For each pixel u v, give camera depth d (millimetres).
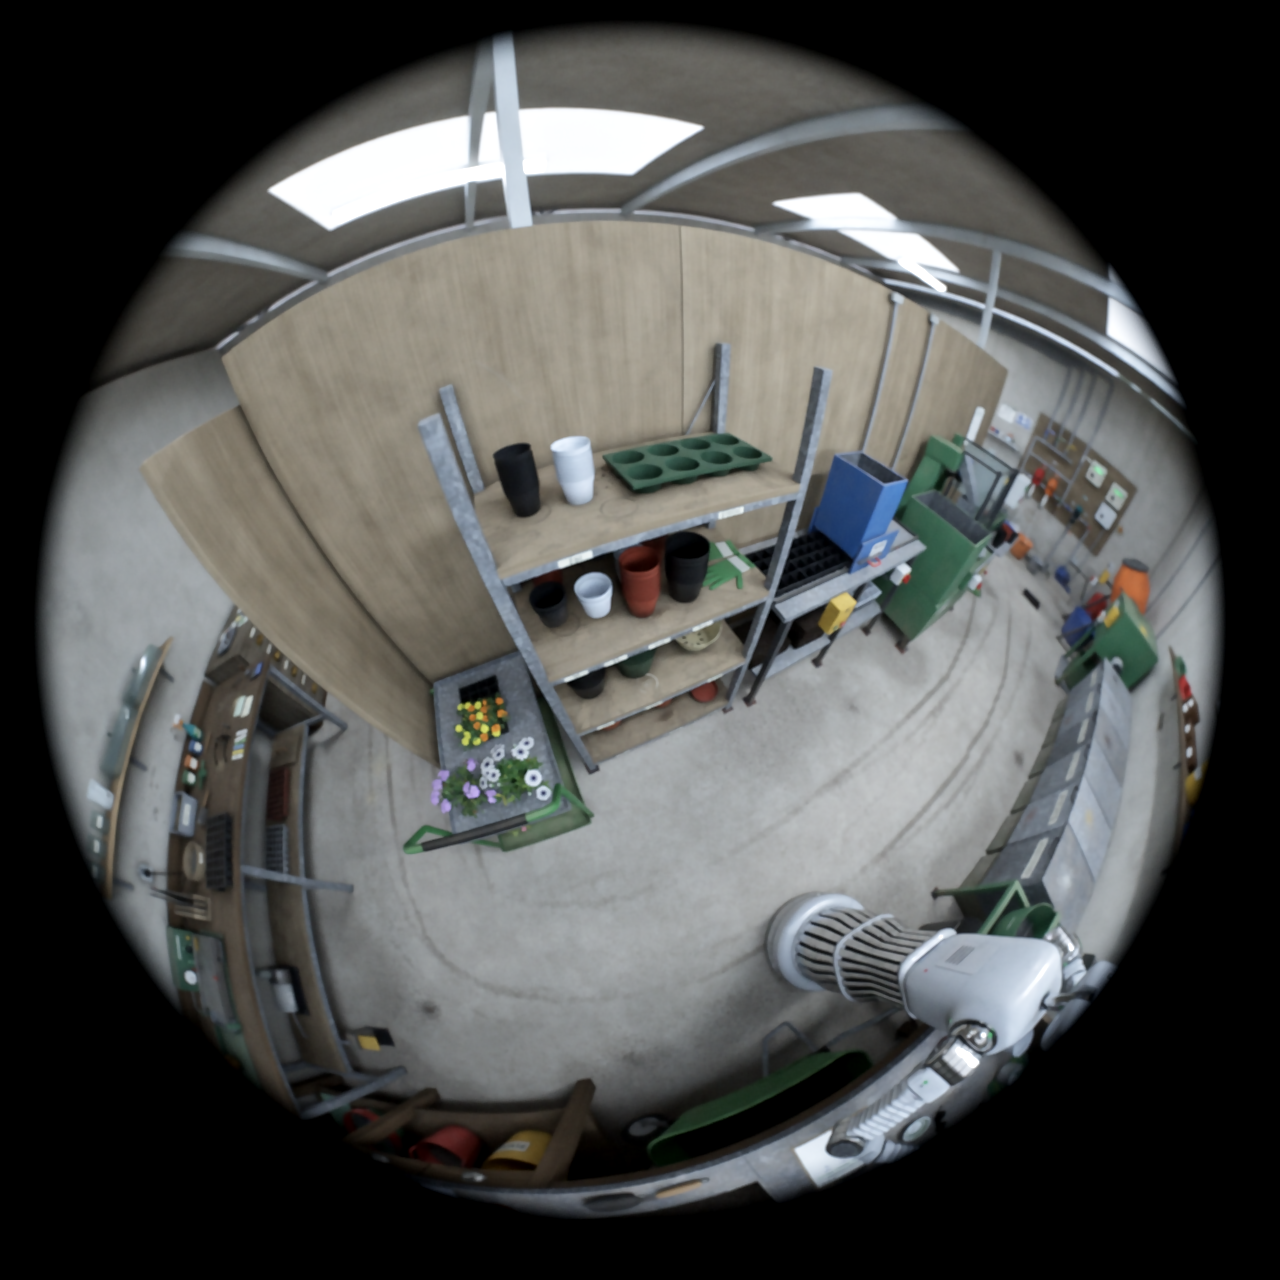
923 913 939
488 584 658
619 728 1742
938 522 1438
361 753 1764
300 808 1290
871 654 2025
